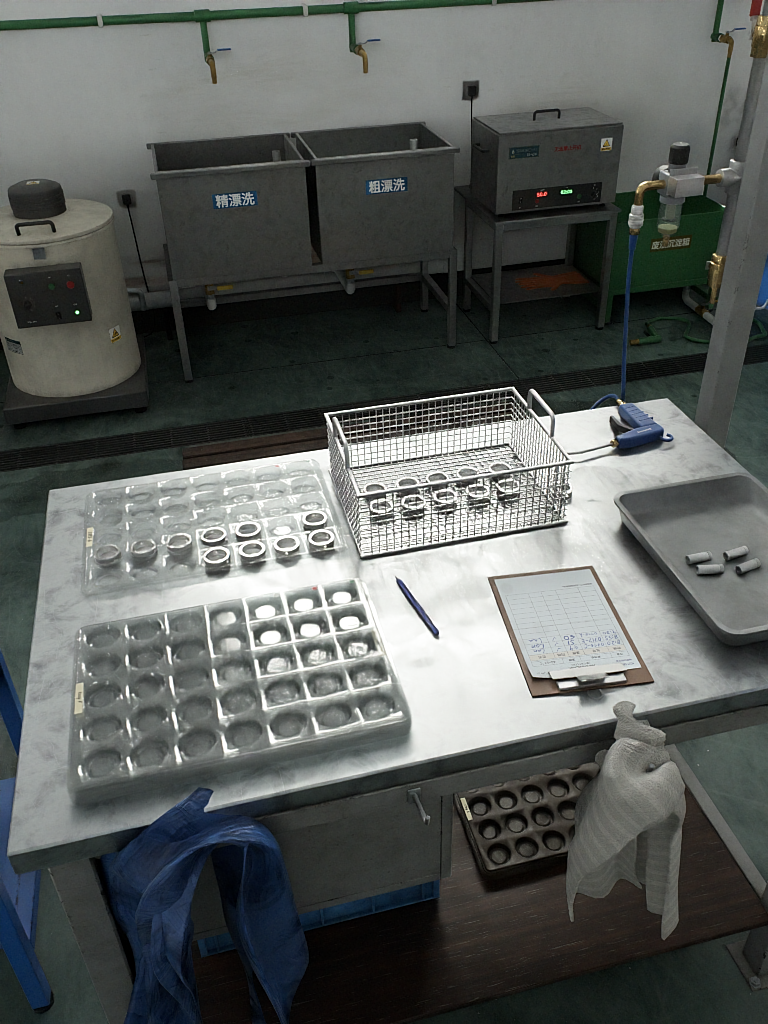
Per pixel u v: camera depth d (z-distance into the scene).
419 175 3.565
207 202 3.423
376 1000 1.502
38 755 1.095
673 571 1.291
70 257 3.243
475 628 1.261
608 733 1.130
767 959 1.661
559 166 3.707
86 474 3.223
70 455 3.343
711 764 2.103
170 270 3.650
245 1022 1.479
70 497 1.562
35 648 1.250
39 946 1.782
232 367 3.919
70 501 1.551
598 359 3.895
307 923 1.595
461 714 1.131
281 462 1.640
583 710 1.132
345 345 4.080
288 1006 1.118
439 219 3.684
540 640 1.233
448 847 1.294
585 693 1.155
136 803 1.033
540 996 1.678
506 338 4.099
